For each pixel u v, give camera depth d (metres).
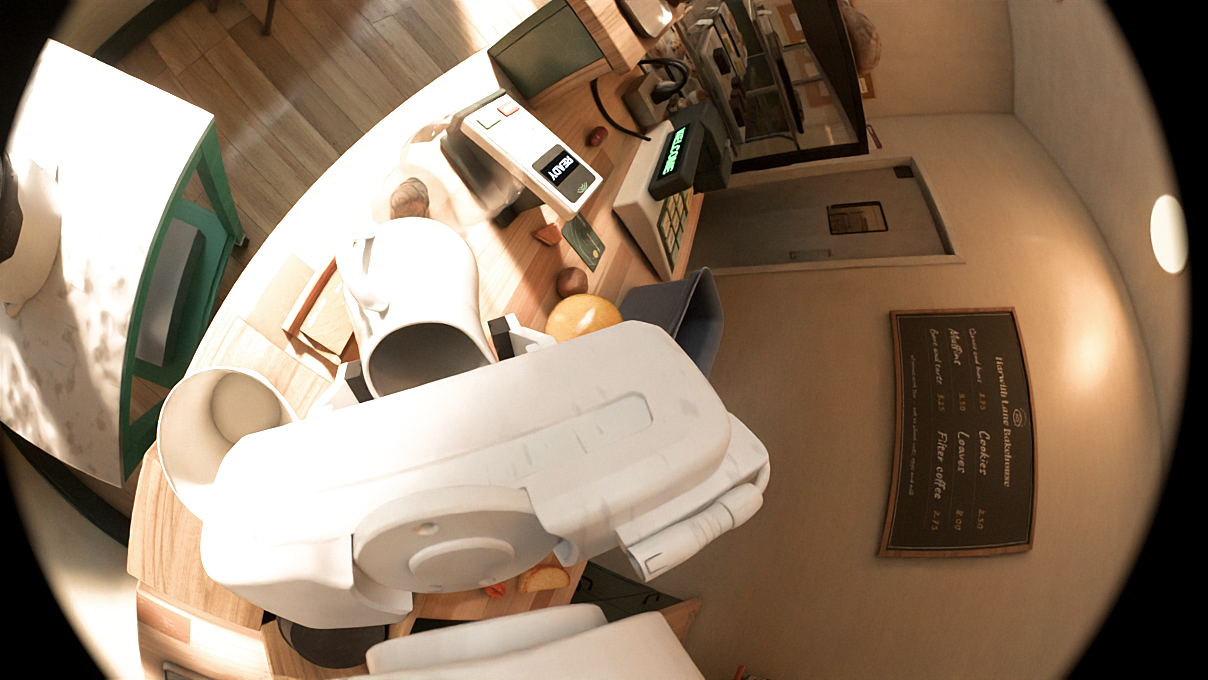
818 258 1.724
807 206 1.981
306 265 0.223
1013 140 0.946
